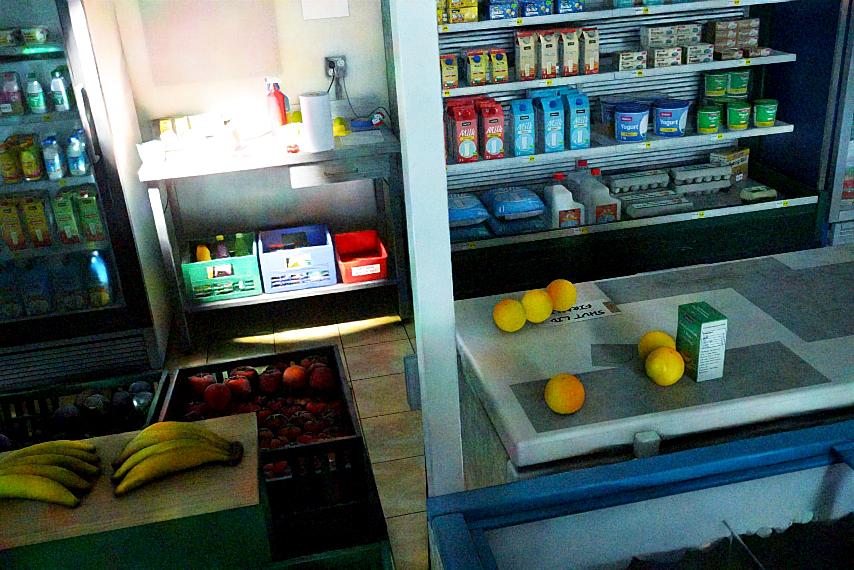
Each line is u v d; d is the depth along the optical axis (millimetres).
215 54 3922
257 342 3877
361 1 3964
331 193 4297
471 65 3593
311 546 1514
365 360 3650
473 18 3554
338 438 1511
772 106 3919
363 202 4351
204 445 1267
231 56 3915
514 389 1657
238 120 4037
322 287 3854
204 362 3727
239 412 1845
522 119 3690
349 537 1525
